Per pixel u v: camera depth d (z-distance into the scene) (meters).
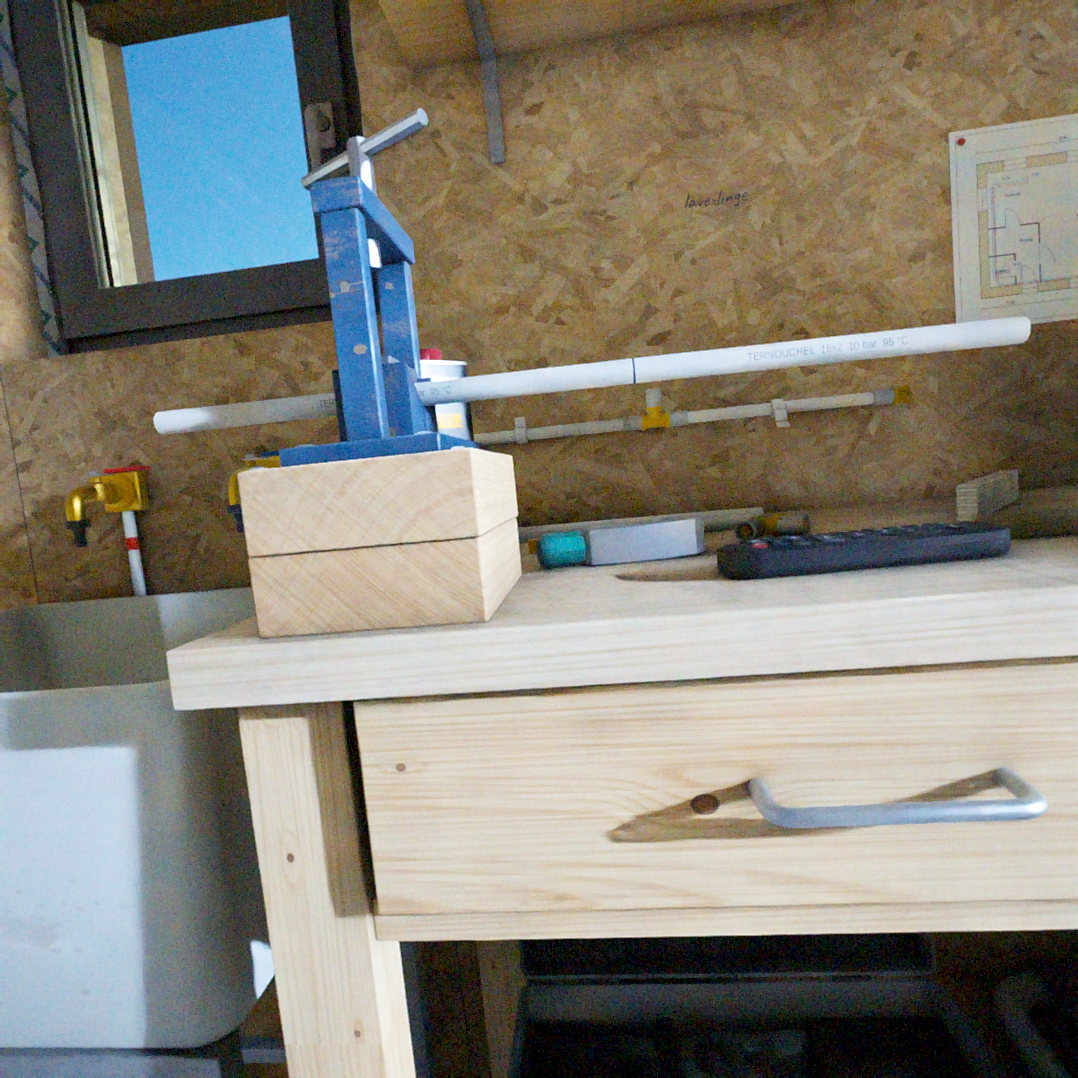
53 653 1.005
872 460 0.897
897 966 0.849
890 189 0.861
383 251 0.463
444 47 0.867
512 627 0.358
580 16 0.834
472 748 0.382
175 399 0.993
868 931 0.389
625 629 0.351
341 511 0.373
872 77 0.850
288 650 0.372
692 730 0.367
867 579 0.390
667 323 0.907
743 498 0.920
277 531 0.378
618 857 0.379
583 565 0.567
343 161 0.442
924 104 0.847
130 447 1.008
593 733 0.374
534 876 0.386
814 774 0.363
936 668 0.350
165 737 0.469
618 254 0.905
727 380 0.907
